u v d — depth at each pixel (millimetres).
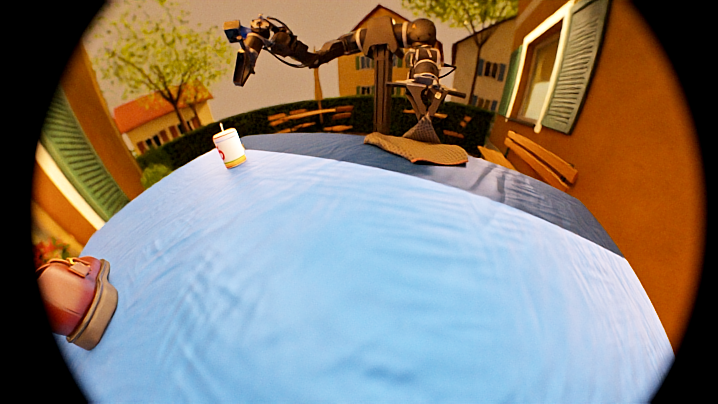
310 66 385
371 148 274
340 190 162
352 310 73
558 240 98
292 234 114
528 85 1092
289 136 411
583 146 402
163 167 645
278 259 96
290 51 297
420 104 234
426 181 178
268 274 86
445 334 61
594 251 76
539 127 872
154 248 84
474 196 156
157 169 592
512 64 1218
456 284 82
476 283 81
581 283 58
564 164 529
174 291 60
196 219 125
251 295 74
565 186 519
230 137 212
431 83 234
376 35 342
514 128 1404
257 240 108
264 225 121
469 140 2720
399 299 78
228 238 107
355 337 62
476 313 66
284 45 264
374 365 52
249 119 2324
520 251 95
